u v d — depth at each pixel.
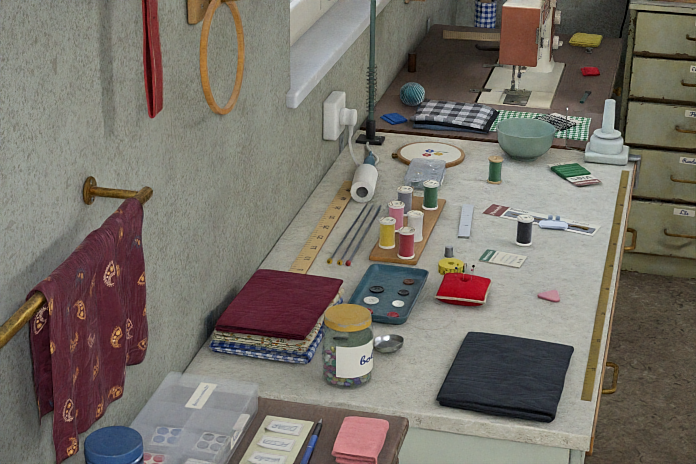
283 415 1.992
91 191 1.737
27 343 1.623
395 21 3.543
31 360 1.639
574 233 2.696
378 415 1.995
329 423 1.973
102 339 1.624
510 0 3.400
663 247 4.227
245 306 2.277
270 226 2.597
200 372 2.182
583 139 3.184
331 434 1.947
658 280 4.264
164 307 2.073
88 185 1.733
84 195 1.728
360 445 1.881
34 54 1.560
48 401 1.550
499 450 2.084
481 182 2.934
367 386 2.149
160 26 1.932
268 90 2.487
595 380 2.175
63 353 1.500
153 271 2.010
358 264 2.554
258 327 2.213
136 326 1.717
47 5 1.579
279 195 2.636
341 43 2.919
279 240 2.648
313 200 2.832
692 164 4.103
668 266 4.280
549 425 2.051
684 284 4.240
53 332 1.477
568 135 3.202
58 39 1.617
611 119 3.027
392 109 3.364
